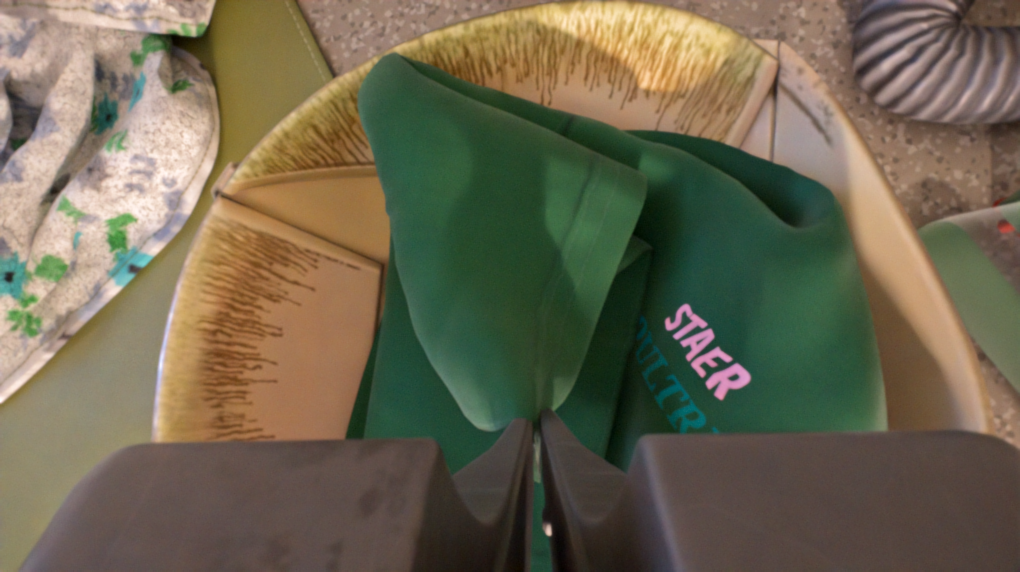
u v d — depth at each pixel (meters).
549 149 0.157
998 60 0.176
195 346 0.167
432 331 0.144
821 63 0.214
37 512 0.239
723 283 0.154
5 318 0.225
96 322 0.243
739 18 0.220
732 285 0.151
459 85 0.170
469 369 0.136
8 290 0.223
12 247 0.224
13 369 0.241
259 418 0.183
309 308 0.195
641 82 0.178
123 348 0.240
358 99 0.158
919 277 0.146
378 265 0.207
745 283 0.147
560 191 0.158
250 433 0.180
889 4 0.187
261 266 0.182
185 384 0.164
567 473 0.085
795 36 0.217
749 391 0.142
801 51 0.216
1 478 0.242
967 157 0.204
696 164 0.167
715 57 0.165
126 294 0.242
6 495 0.241
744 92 0.166
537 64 0.178
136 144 0.219
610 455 0.178
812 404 0.133
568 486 0.079
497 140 0.151
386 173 0.150
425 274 0.147
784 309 0.138
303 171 0.180
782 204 0.165
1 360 0.243
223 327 0.175
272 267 0.185
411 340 0.187
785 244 0.139
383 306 0.213
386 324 0.192
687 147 0.178
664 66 0.173
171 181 0.234
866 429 0.129
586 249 0.162
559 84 0.182
